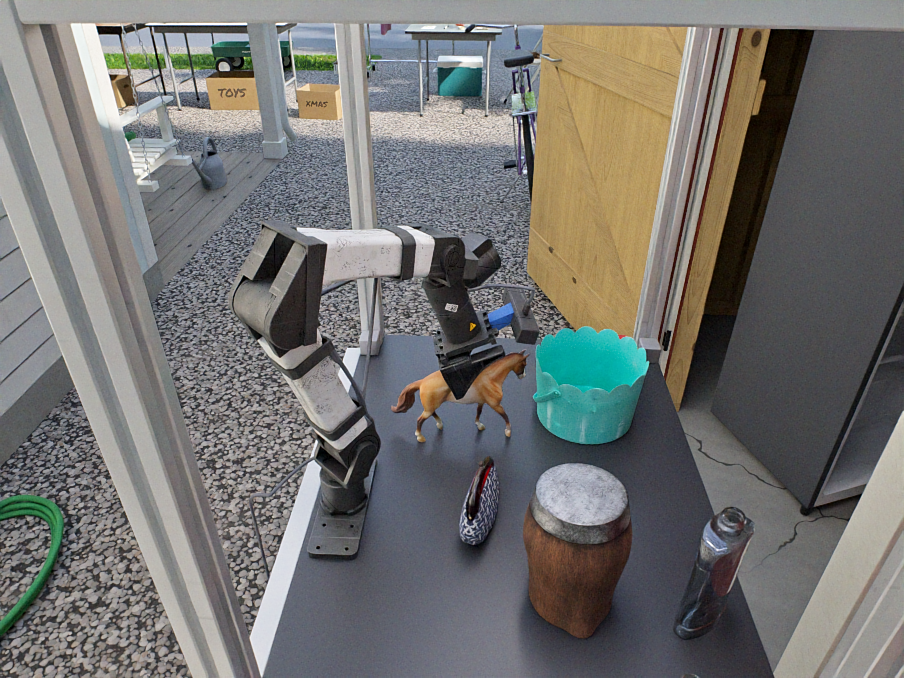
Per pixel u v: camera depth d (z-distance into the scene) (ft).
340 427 2.788
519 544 2.994
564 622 2.597
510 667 2.497
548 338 3.756
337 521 3.062
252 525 6.142
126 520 6.184
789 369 6.112
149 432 1.323
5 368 6.827
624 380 3.824
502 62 26.152
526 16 0.871
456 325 3.110
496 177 14.435
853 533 3.324
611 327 7.838
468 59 20.718
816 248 5.576
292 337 2.353
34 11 0.896
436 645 2.574
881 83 4.743
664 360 7.195
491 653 2.546
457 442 3.578
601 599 2.528
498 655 2.539
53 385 7.583
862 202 5.065
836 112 5.158
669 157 3.643
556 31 8.113
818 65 5.248
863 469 6.423
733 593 2.772
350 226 12.121
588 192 7.882
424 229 2.879
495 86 22.349
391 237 2.633
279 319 2.279
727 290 9.425
